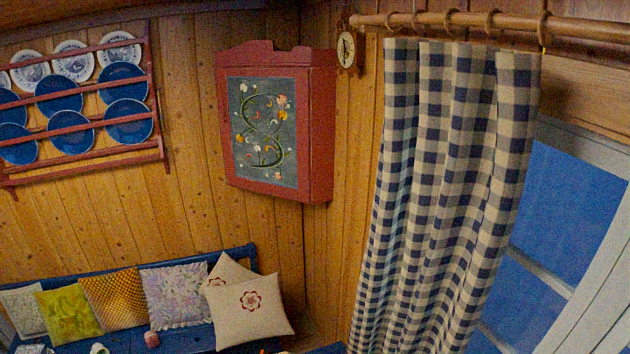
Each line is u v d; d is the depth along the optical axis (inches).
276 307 63.29
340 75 44.63
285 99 47.55
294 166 51.88
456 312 20.51
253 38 54.46
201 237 66.58
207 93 55.22
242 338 58.61
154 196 58.40
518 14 12.80
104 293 53.36
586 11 12.40
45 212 48.53
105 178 52.42
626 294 13.42
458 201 19.44
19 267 48.97
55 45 39.11
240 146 54.79
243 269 68.93
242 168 56.66
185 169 59.17
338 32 38.83
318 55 43.46
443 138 20.86
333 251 59.37
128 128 50.26
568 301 18.21
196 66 52.66
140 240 60.52
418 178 22.73
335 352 58.58
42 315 47.97
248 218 69.63
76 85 41.62
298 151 49.95
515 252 23.68
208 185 62.75
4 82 35.94
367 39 35.96
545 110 16.82
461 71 16.17
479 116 17.04
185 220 63.56
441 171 21.92
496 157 15.32
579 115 14.01
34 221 47.89
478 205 19.34
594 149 15.77
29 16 29.12
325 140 49.64
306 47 42.79
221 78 50.18
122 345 54.17
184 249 65.94
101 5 35.49
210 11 48.61
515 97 13.36
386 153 24.27
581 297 17.08
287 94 47.07
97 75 44.83
